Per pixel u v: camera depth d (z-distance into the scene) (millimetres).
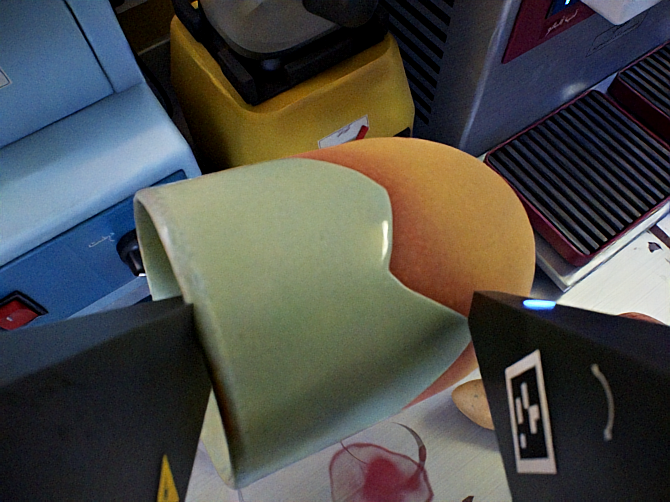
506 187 151
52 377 52
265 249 110
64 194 278
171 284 170
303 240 114
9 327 305
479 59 413
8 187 281
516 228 142
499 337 101
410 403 138
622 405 56
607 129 526
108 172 284
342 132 421
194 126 509
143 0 501
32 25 251
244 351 103
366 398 121
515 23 380
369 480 425
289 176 127
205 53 410
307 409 112
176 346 90
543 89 512
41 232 272
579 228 472
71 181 282
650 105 539
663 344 59
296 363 108
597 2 298
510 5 361
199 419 104
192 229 109
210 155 517
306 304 109
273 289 107
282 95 386
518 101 498
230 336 102
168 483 85
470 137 496
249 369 103
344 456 435
